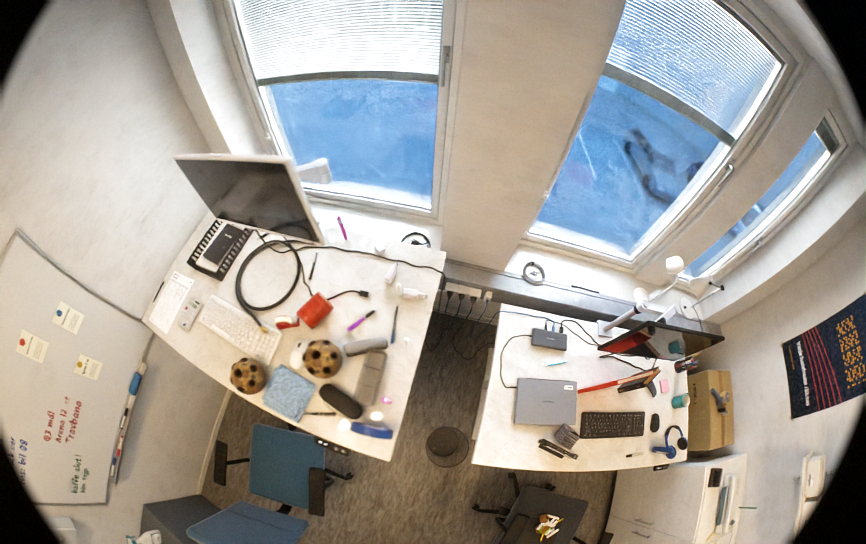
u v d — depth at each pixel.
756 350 0.766
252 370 0.664
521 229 1.096
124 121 0.525
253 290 0.929
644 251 1.236
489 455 0.909
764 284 0.718
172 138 0.819
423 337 0.864
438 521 1.199
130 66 0.428
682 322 1.210
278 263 1.003
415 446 1.502
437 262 1.027
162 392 0.929
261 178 0.542
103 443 0.435
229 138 1.039
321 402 0.727
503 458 0.899
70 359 0.373
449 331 1.969
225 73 0.835
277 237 1.077
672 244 1.057
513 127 0.723
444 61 0.737
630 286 1.360
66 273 0.384
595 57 0.457
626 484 1.088
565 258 1.459
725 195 0.685
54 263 0.322
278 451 1.056
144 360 0.826
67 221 0.373
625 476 1.142
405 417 1.613
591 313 1.305
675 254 1.099
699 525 0.392
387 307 0.919
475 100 0.682
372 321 0.888
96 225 0.524
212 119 0.904
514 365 1.132
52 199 0.283
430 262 1.026
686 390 0.973
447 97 0.899
